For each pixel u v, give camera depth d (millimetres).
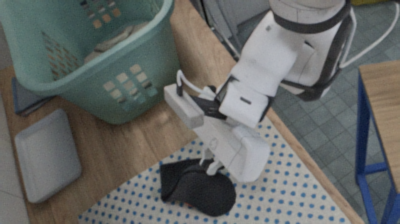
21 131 743
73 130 771
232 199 685
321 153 1763
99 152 743
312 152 1765
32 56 614
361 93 1052
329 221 677
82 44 874
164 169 708
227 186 682
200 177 647
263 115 602
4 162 691
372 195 1663
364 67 993
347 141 1797
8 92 831
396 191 829
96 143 754
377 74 982
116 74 638
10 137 759
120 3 899
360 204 1642
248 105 559
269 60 559
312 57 659
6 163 695
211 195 653
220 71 854
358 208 1633
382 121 909
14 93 805
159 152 746
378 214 1620
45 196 666
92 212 669
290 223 674
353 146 1784
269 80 581
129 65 647
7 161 702
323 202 696
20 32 630
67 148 742
